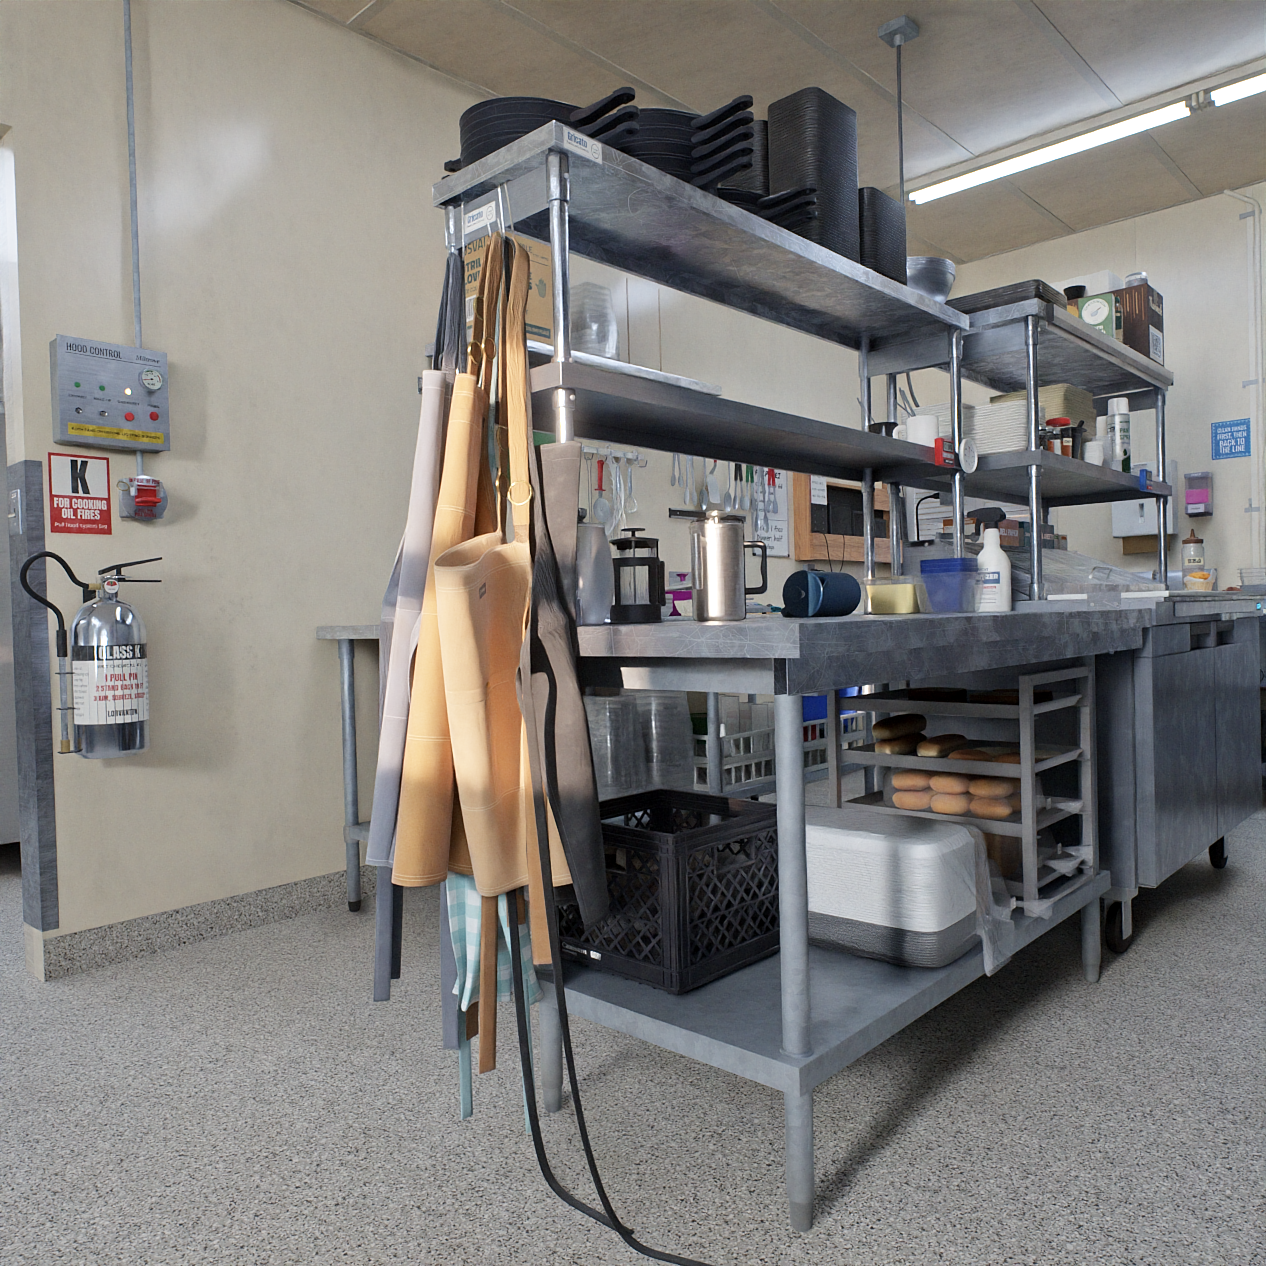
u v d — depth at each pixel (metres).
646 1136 1.718
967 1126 1.721
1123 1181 1.545
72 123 2.628
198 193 2.872
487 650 1.503
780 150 2.258
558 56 3.439
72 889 2.611
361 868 3.237
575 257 3.984
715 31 3.317
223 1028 2.230
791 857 1.426
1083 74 3.639
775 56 3.476
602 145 1.626
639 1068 1.977
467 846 1.603
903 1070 1.937
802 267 2.237
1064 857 2.333
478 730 1.488
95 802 2.654
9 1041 2.192
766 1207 1.503
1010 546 3.185
